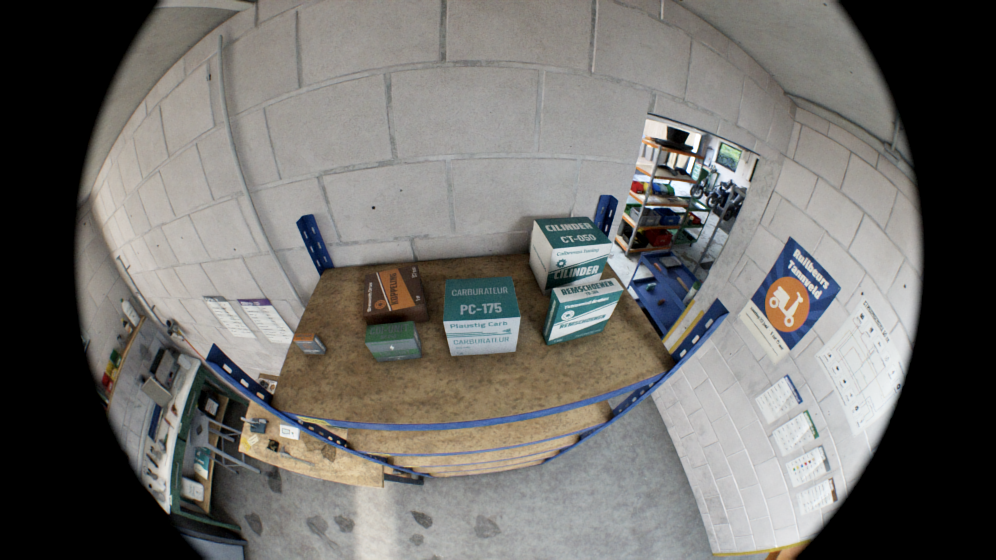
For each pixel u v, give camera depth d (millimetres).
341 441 505
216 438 789
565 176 601
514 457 814
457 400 375
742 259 1025
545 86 459
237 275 582
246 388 249
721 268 1193
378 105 426
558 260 519
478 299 420
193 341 752
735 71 415
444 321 379
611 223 664
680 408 1438
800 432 377
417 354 428
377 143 475
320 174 488
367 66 369
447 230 643
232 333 746
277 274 620
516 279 627
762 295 871
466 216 628
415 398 371
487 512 1127
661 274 2028
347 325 482
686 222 3602
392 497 1138
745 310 989
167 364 574
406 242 643
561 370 425
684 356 366
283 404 304
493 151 537
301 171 464
